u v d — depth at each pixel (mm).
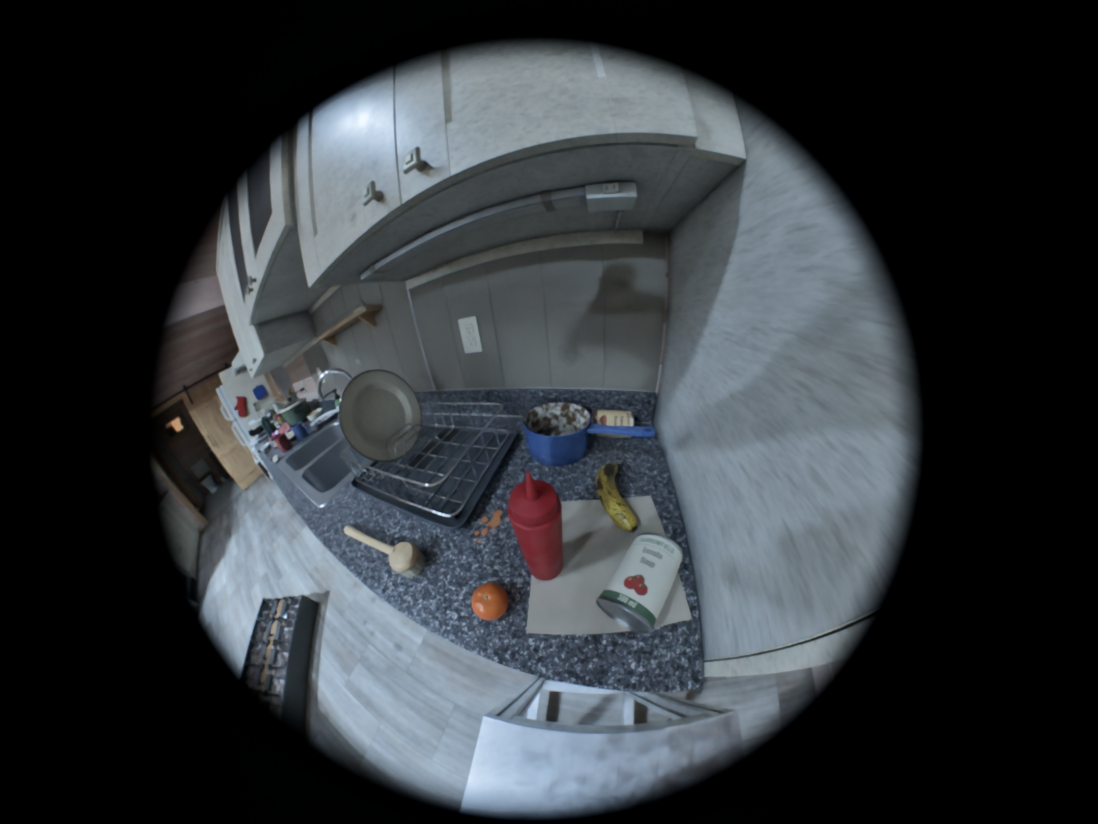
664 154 97
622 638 179
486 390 689
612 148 105
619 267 401
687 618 174
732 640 105
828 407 68
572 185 185
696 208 185
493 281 497
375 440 464
